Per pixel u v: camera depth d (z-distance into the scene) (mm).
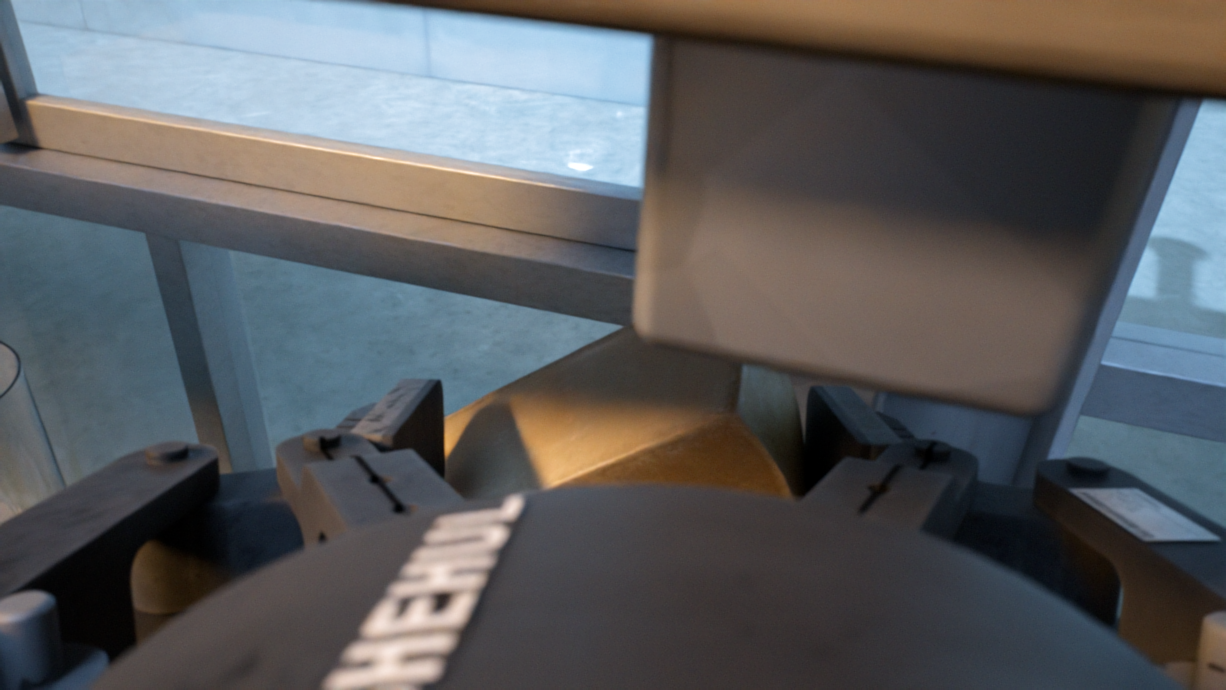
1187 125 368
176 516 108
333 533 90
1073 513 109
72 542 91
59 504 101
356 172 665
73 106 718
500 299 641
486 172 637
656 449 139
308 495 101
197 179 707
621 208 616
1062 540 114
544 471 152
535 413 163
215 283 762
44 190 720
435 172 645
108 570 95
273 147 676
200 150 698
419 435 148
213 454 118
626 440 142
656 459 141
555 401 161
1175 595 91
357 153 658
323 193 684
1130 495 108
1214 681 79
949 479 99
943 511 98
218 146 691
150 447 116
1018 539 115
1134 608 97
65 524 96
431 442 157
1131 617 98
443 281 648
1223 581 87
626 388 150
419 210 666
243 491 119
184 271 724
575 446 150
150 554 113
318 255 670
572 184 626
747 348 50
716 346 51
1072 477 115
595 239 634
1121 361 536
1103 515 103
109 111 711
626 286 605
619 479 146
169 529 113
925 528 89
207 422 809
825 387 162
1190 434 541
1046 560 115
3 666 78
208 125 694
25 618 77
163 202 689
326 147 665
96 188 702
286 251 677
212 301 762
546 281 622
